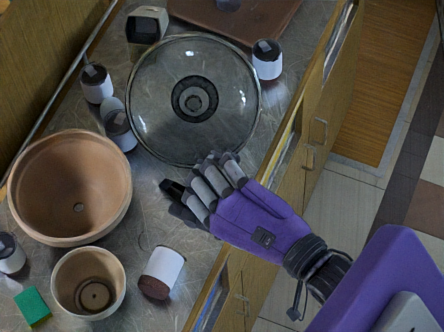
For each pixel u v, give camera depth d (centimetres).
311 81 224.5
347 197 310.2
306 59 218.2
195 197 166.5
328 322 91.8
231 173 160.7
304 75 216.0
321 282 154.1
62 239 182.7
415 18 348.9
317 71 228.0
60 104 215.3
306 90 222.0
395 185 311.5
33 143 195.0
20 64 195.2
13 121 201.5
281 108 211.3
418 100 329.1
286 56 218.9
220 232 161.7
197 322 191.9
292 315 166.7
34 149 195.5
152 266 184.9
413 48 341.4
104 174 200.0
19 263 189.5
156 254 186.7
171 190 198.2
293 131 236.1
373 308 94.0
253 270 239.7
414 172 313.7
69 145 198.8
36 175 197.9
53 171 200.5
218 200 161.0
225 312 221.3
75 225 197.4
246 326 264.1
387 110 327.5
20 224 185.1
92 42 224.6
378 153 318.4
